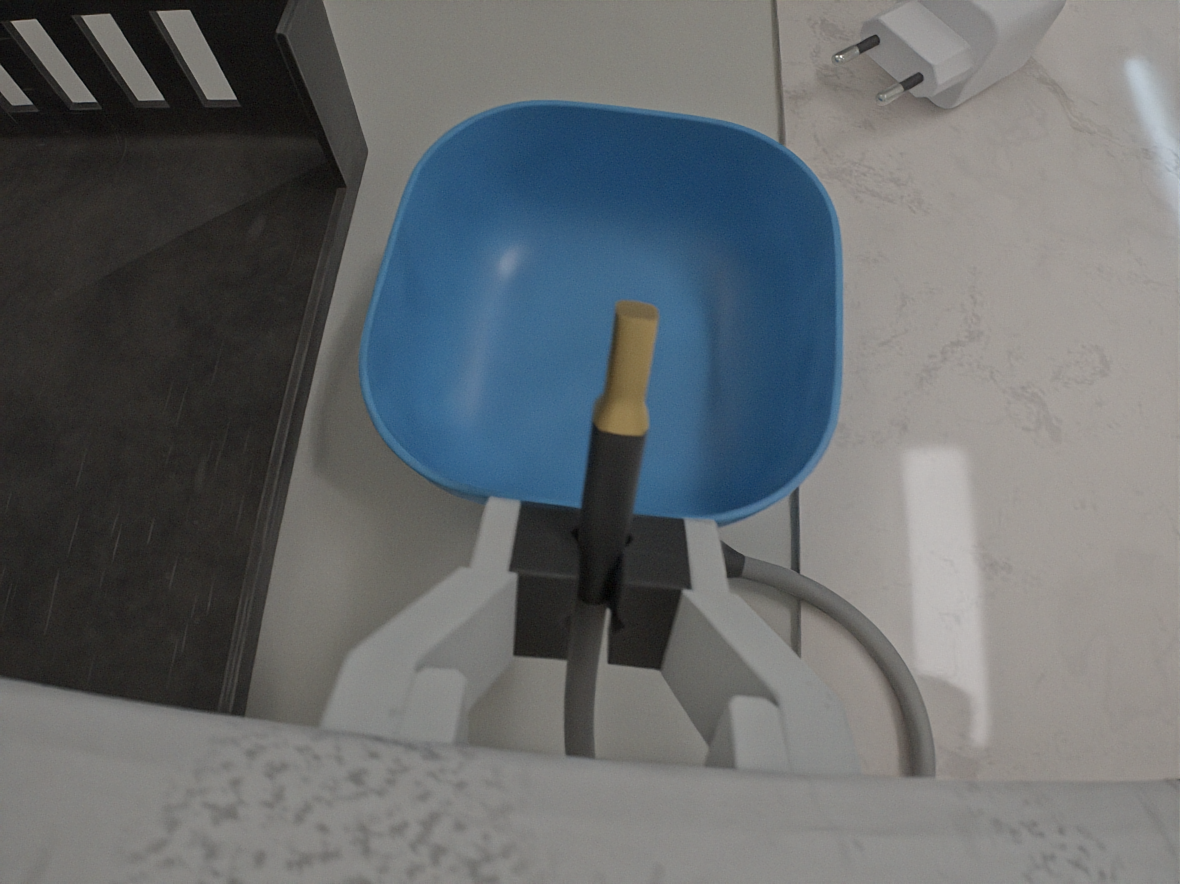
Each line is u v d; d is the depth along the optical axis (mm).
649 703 157
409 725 67
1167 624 160
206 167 200
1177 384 182
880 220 197
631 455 83
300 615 162
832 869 52
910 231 196
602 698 157
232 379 177
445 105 213
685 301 184
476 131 156
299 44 145
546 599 91
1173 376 183
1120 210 201
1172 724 152
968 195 201
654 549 95
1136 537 167
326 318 183
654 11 228
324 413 179
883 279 191
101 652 154
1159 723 152
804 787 58
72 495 166
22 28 228
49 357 179
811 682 77
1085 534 167
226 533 164
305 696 156
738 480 161
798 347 158
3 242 191
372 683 70
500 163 168
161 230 192
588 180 176
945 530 167
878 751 151
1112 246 197
